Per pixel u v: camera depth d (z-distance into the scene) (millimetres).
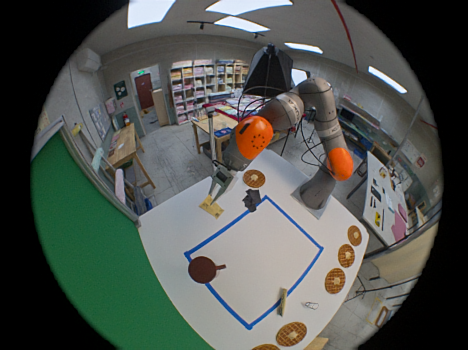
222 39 2403
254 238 666
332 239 634
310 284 466
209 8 658
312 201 757
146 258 506
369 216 864
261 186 914
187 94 3242
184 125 3510
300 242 642
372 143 2423
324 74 2929
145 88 4658
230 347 234
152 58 1788
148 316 184
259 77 963
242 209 787
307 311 355
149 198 1797
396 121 1505
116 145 1453
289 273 526
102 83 1155
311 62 2972
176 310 352
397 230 646
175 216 726
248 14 919
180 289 447
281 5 482
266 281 505
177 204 783
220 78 3230
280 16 818
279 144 2955
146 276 384
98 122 1061
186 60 2421
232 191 876
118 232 393
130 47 1133
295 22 890
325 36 977
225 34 2164
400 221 712
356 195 1985
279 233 685
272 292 462
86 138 647
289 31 1386
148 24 640
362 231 635
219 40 2392
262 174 971
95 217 270
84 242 154
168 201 792
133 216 607
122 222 480
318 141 3308
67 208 129
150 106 5585
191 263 360
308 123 4239
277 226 715
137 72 3654
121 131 1803
